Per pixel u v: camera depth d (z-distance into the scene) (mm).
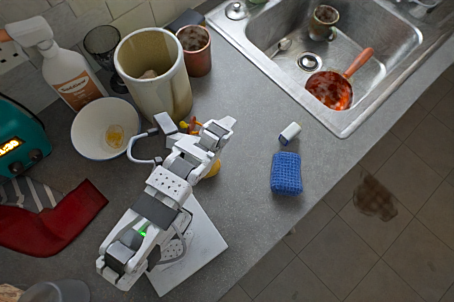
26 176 622
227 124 482
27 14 515
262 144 655
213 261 564
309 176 628
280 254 1427
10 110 521
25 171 629
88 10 579
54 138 659
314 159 642
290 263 1412
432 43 765
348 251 1432
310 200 609
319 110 685
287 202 607
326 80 875
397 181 1565
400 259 1415
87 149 611
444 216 1494
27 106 649
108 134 653
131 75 605
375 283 1375
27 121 561
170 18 775
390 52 891
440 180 1567
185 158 419
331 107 874
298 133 639
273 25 883
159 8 723
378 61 944
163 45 586
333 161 641
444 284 1375
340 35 985
